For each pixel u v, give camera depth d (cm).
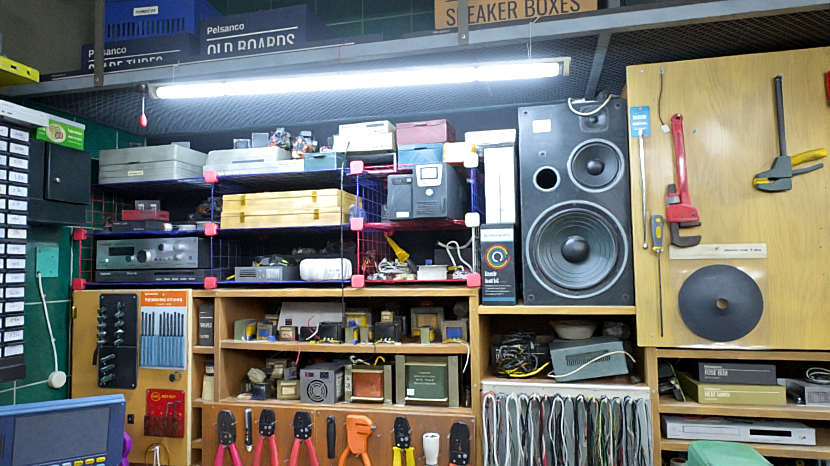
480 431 155.6
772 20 127.7
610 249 152.7
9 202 155.5
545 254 157.5
